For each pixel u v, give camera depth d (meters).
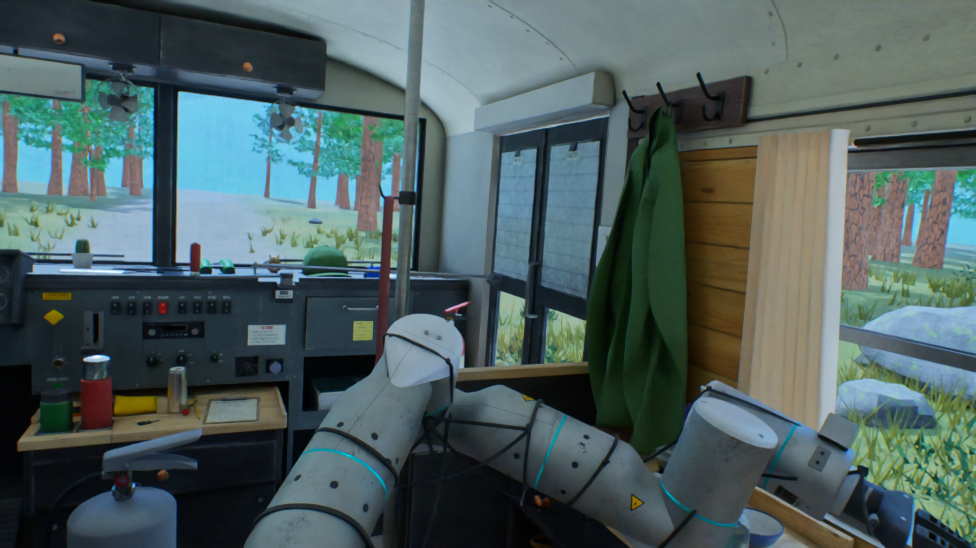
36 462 1.737
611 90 1.643
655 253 1.304
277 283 2.181
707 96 1.268
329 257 2.419
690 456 0.715
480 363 2.473
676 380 1.368
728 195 1.285
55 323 1.920
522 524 1.513
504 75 2.052
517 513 1.502
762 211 1.146
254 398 2.186
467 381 1.490
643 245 1.346
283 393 2.564
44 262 2.282
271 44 2.230
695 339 1.365
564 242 1.907
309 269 2.191
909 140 0.919
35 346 1.949
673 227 1.306
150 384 2.104
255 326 2.227
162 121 2.367
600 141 1.739
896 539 0.659
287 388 2.569
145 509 1.290
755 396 1.175
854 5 1.015
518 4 1.565
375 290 2.398
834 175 1.002
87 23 1.989
